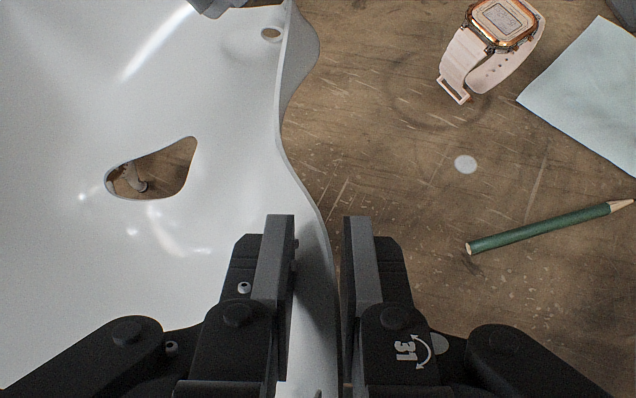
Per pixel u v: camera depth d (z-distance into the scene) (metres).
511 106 0.360
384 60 0.385
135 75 0.190
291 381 0.131
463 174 0.337
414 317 0.100
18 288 0.164
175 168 0.350
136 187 0.323
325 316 0.129
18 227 0.171
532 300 0.297
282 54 0.156
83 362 0.088
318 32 0.401
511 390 0.086
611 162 0.336
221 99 0.170
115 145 0.184
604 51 0.377
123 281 0.173
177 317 0.166
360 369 0.101
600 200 0.324
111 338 0.093
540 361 0.090
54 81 0.188
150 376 0.092
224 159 0.160
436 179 0.337
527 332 0.289
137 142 0.182
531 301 0.297
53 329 0.163
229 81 0.175
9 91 0.184
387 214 0.327
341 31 0.400
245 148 0.161
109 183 0.286
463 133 0.352
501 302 0.298
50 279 0.168
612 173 0.333
